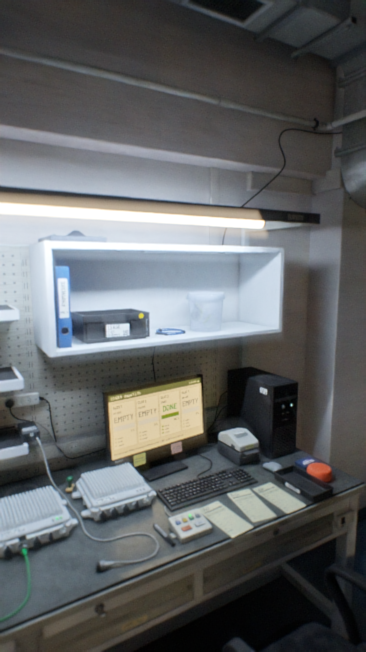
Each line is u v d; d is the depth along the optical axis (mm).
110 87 1761
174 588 1382
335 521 1786
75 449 1936
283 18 1818
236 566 1531
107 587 1243
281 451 2080
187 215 1561
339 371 2612
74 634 1213
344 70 2264
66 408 1939
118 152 1936
